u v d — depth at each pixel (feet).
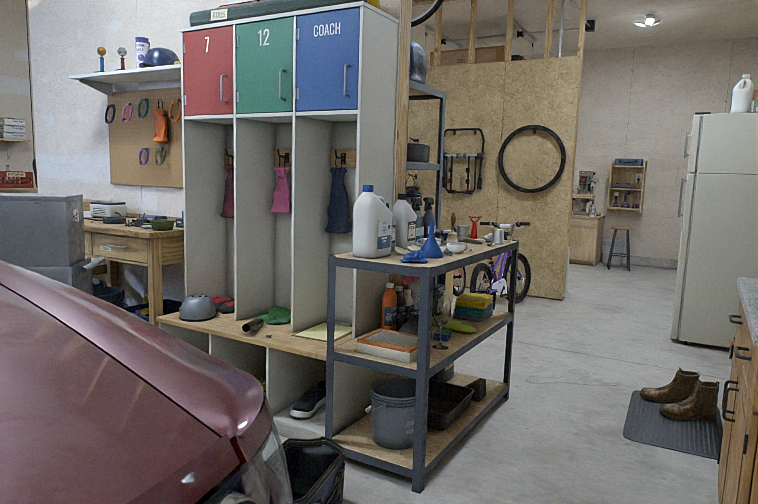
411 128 21.147
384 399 7.674
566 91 18.218
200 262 10.530
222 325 9.428
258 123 9.741
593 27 22.429
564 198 18.604
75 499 1.830
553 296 19.127
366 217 7.377
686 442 8.848
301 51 8.471
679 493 7.434
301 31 8.432
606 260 27.337
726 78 24.928
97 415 2.306
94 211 12.064
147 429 2.301
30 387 2.380
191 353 3.058
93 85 11.908
